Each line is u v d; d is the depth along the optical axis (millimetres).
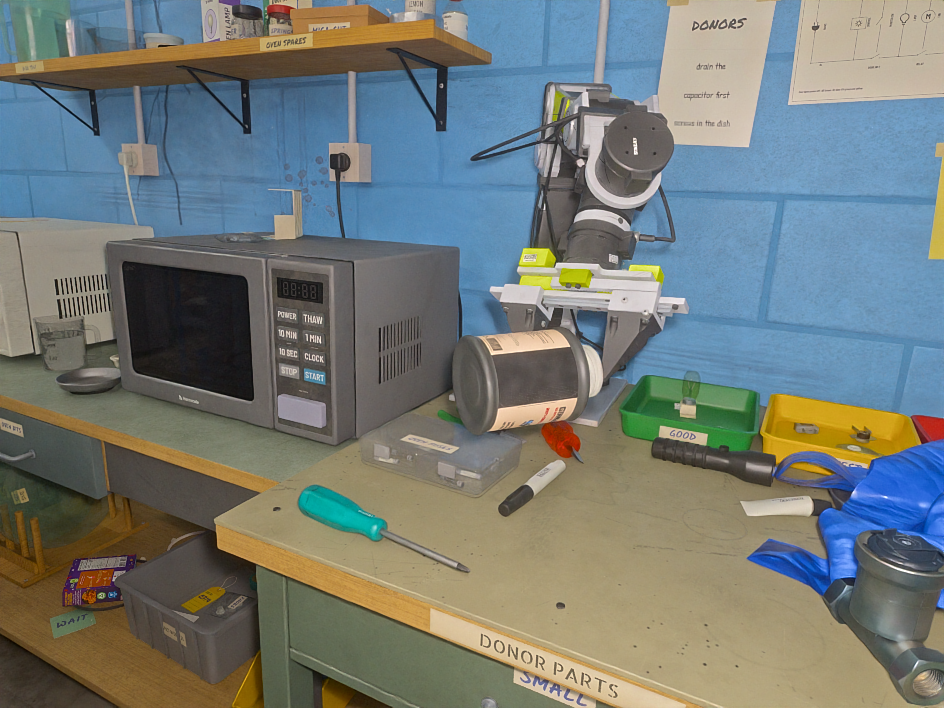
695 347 1043
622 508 660
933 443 664
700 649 457
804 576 537
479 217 1174
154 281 1060
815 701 413
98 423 943
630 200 585
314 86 1285
